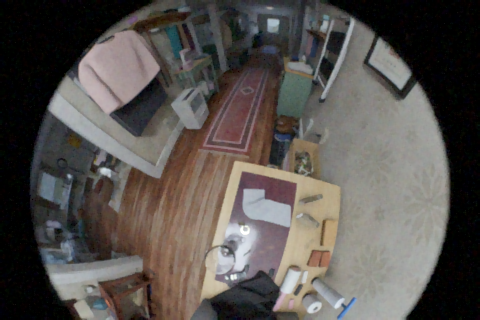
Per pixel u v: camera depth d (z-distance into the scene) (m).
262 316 0.260
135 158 0.921
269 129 1.420
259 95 1.617
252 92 1.652
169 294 1.006
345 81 0.303
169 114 1.196
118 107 0.420
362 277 0.175
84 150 1.474
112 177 1.534
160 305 0.947
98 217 1.376
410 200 0.080
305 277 0.356
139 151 0.962
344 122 0.423
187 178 1.345
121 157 0.748
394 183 0.148
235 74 1.922
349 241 0.316
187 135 1.511
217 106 1.616
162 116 1.099
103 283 0.394
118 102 0.372
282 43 2.145
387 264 0.104
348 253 0.296
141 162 1.019
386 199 0.179
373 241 0.196
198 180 1.326
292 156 0.752
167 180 1.366
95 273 0.357
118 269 0.690
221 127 1.479
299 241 0.409
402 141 0.094
